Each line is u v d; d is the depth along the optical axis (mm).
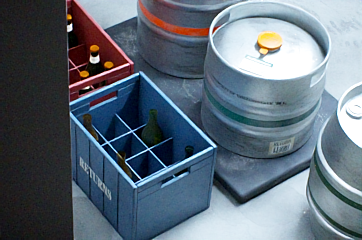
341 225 2730
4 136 1233
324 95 3343
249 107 2943
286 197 3052
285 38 3047
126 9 3688
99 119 3016
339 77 3484
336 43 3622
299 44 3036
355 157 2586
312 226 2944
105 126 3058
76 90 2961
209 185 2913
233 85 2921
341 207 2684
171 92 3304
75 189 3020
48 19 1143
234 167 3070
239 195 2995
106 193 2840
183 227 2938
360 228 2695
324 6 3783
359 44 3627
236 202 3024
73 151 2939
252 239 2922
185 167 2758
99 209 2955
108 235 2897
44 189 1351
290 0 3796
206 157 2797
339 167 2637
